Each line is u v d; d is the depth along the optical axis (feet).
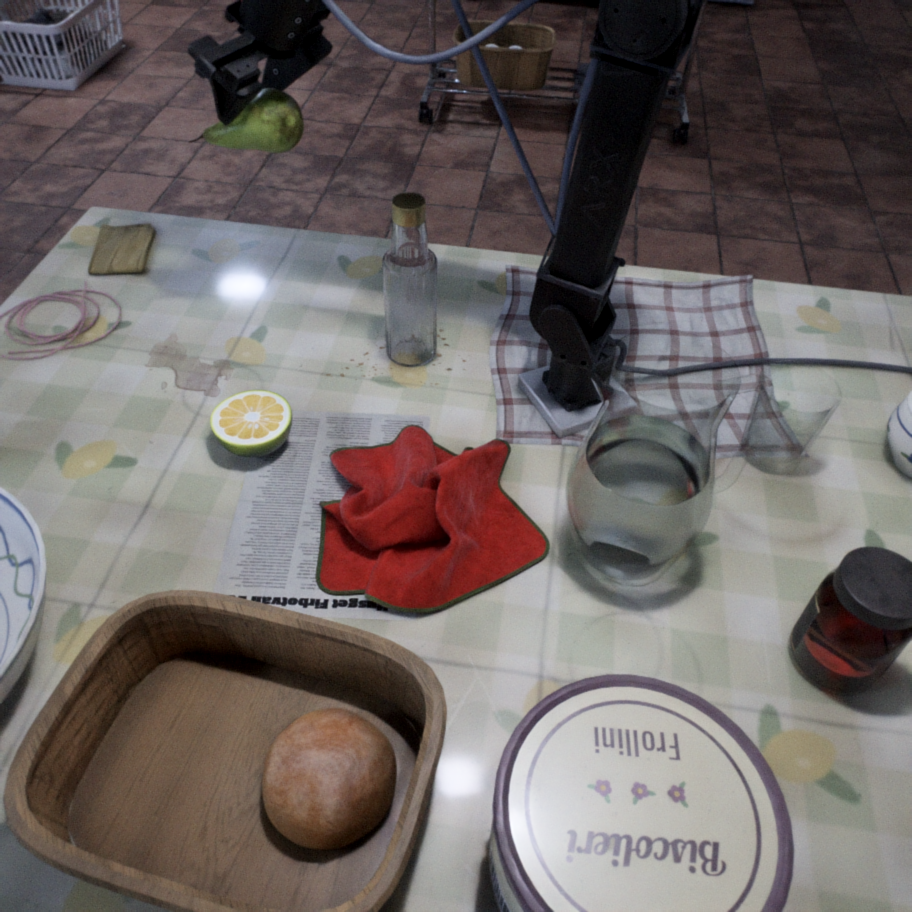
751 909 1.408
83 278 3.161
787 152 9.477
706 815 1.515
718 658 2.089
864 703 2.013
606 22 1.779
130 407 2.674
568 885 1.427
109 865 1.498
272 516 2.373
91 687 1.826
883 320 3.095
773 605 2.204
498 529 2.350
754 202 8.667
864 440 2.648
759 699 2.014
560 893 1.418
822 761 1.910
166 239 3.363
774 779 1.560
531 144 9.461
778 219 8.439
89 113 9.752
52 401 2.685
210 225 3.444
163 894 1.464
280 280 3.183
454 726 1.948
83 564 2.243
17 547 2.091
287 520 2.364
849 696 2.025
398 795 1.814
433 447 2.568
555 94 10.429
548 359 2.888
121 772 1.834
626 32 1.776
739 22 12.365
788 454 2.593
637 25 1.758
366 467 2.446
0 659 1.956
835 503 2.459
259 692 1.975
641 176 8.998
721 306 3.128
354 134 9.541
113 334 2.931
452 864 1.736
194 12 12.122
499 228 8.195
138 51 11.071
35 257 7.656
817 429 2.678
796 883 1.726
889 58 11.521
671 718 1.645
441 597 2.163
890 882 1.732
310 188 8.656
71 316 2.997
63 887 1.688
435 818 1.801
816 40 11.962
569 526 2.374
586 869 1.446
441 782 1.855
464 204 8.504
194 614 1.954
